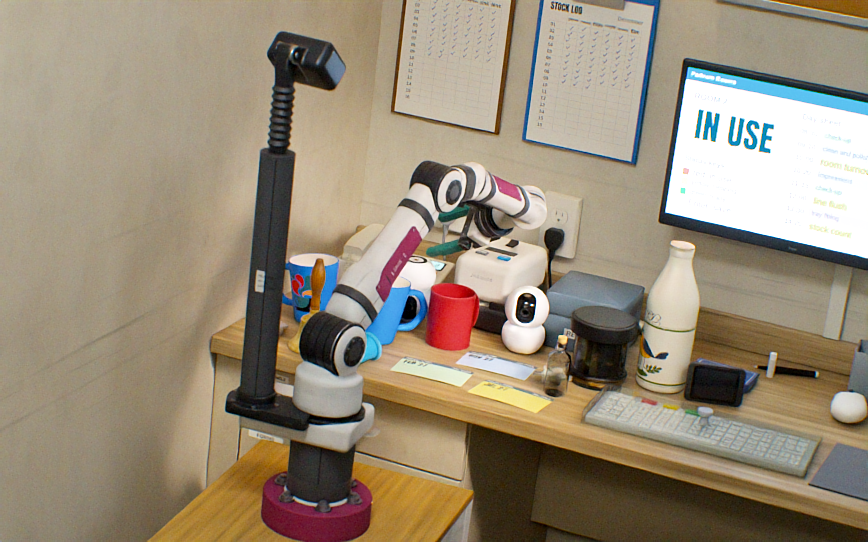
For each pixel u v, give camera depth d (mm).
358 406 2746
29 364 2622
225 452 3226
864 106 3110
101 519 2926
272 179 2624
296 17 3183
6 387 2578
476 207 3108
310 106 3320
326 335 2696
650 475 3399
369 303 2726
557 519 3499
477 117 3486
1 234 2481
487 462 3173
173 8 2780
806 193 3188
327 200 3485
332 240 3550
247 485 2909
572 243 3461
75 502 2835
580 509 3474
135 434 2972
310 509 2751
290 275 3232
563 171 3460
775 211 3218
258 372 2716
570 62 3385
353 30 3421
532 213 3041
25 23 2421
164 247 2924
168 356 3020
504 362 3177
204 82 2925
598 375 3096
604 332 3060
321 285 3100
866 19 3148
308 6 3218
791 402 3159
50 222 2591
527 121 3449
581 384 3110
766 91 3171
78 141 2613
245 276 3226
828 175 3164
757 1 3216
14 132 2456
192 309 3064
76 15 2533
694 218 3280
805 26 3212
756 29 3248
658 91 3348
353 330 2704
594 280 3342
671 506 3398
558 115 3420
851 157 3140
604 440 2905
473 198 2899
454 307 3180
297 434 2728
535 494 3504
